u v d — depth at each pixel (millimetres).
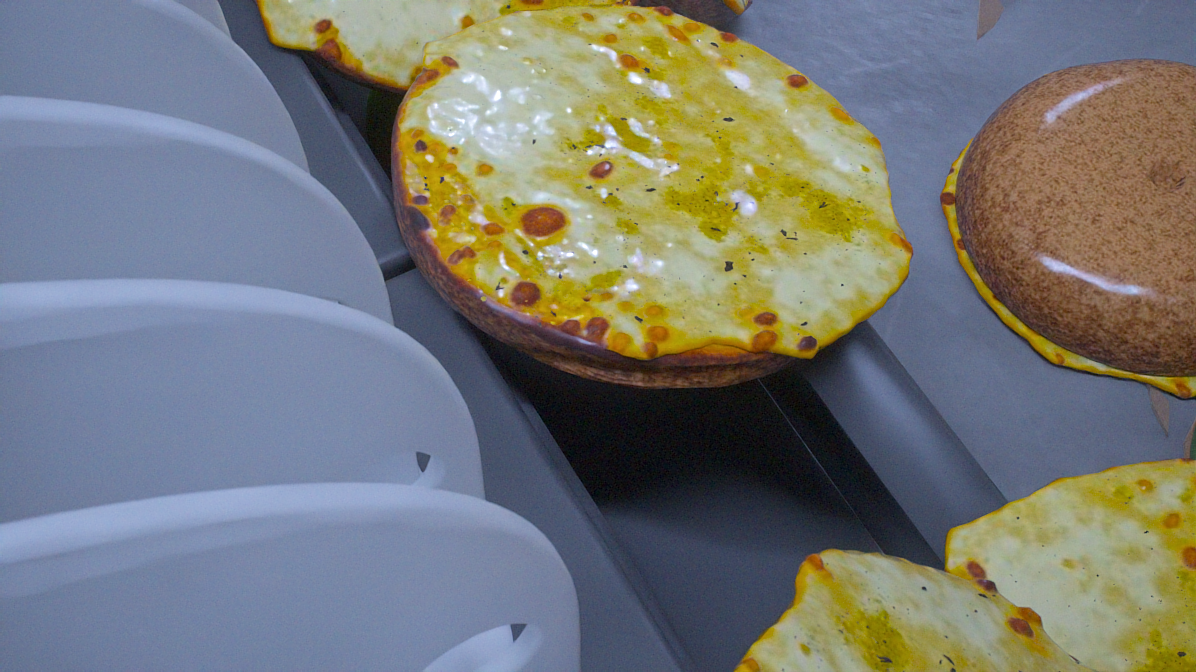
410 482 334
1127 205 473
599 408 458
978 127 519
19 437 212
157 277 252
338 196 375
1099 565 330
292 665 222
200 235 249
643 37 401
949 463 369
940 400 468
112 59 259
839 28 539
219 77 273
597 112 380
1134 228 469
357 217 372
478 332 385
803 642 260
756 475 448
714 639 423
